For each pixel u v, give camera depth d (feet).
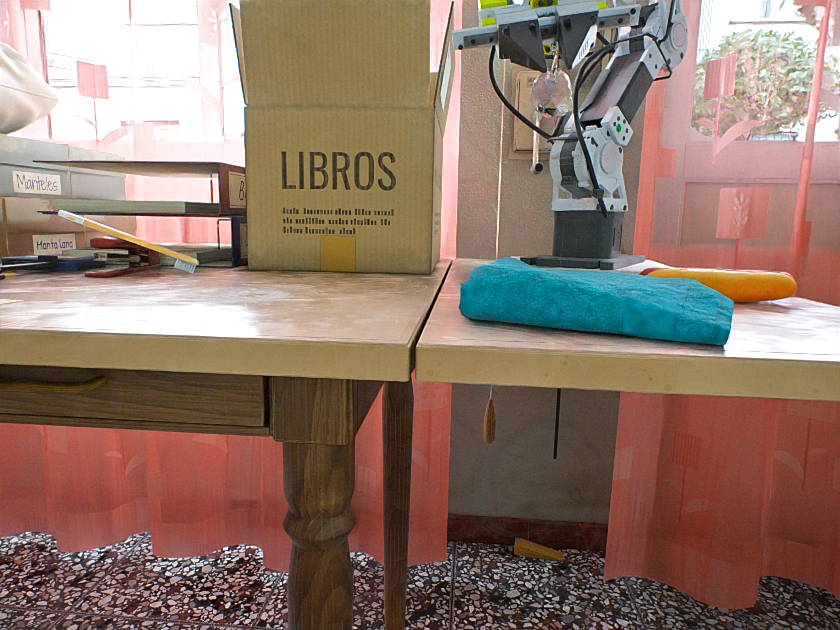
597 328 1.304
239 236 2.844
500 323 1.432
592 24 2.014
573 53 1.967
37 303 1.607
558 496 4.848
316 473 1.568
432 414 4.193
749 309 1.772
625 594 4.296
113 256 2.351
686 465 4.141
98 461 4.498
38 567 4.495
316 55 2.475
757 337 1.330
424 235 2.601
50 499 4.741
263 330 1.287
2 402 1.623
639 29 2.779
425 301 1.786
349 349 1.195
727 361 1.134
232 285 2.096
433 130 2.525
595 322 1.297
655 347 1.201
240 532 4.685
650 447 4.222
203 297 1.780
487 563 4.653
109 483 4.556
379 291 2.001
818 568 4.223
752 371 1.132
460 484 4.913
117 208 2.808
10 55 3.170
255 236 2.661
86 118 4.163
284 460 1.615
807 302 1.975
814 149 4.298
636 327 1.266
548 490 4.848
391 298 1.833
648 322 1.253
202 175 3.514
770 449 3.879
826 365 1.118
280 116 2.564
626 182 4.391
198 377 1.555
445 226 3.994
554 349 1.168
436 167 2.846
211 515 4.491
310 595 1.635
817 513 4.179
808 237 4.015
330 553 1.640
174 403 1.574
